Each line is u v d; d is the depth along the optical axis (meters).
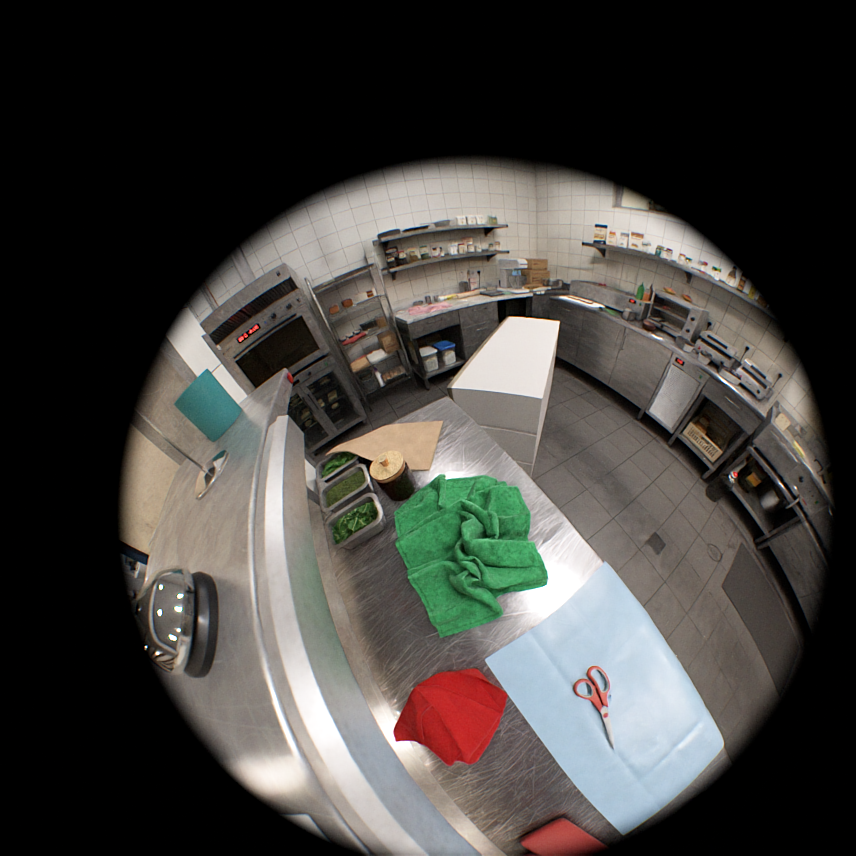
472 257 1.675
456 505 0.511
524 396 0.971
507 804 0.233
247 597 0.089
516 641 0.413
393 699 0.372
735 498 1.353
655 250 0.782
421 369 2.116
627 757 0.247
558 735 0.307
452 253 1.429
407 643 0.430
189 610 0.063
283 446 0.162
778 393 0.692
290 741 0.053
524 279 1.676
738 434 1.239
